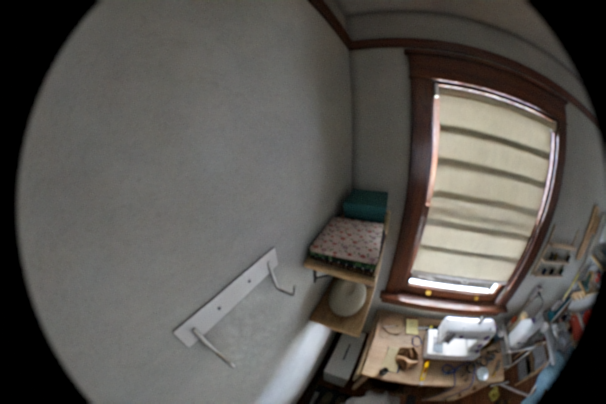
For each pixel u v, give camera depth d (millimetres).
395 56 556
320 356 994
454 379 432
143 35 63
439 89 523
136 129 108
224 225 245
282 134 337
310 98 408
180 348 160
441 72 477
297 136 387
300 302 533
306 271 540
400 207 827
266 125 291
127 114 93
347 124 713
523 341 298
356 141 813
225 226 247
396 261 920
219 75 180
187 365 163
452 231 734
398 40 495
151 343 119
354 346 1125
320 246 505
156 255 149
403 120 671
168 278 162
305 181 453
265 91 268
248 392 299
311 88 403
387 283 1002
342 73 589
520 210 482
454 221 715
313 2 290
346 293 638
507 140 440
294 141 379
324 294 748
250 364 314
